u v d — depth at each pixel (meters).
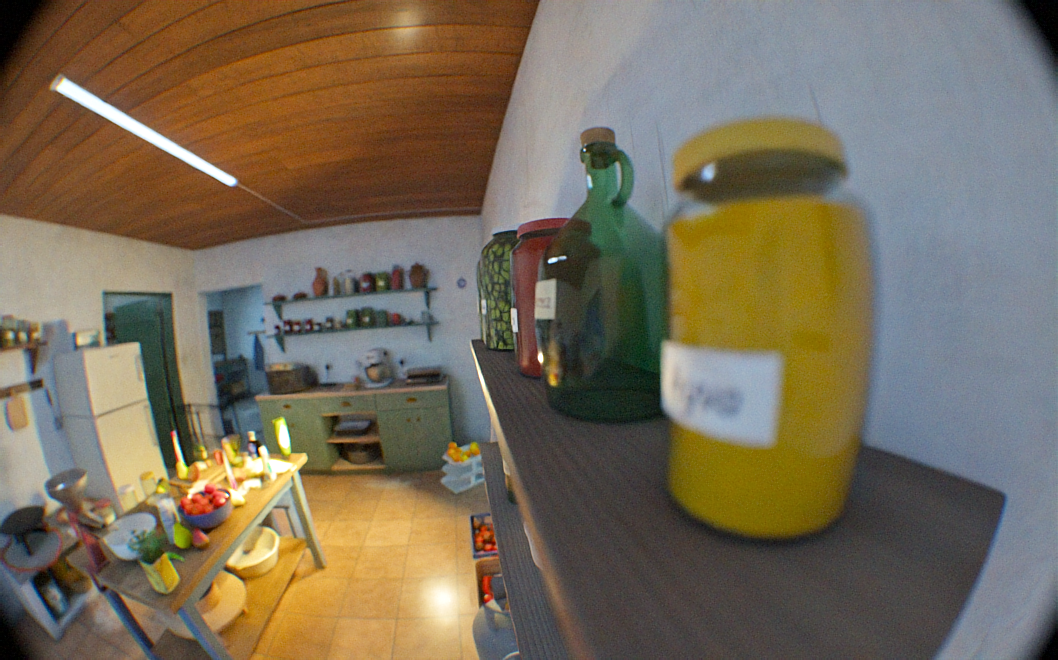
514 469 0.196
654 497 0.151
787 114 0.185
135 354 1.456
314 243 3.082
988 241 0.065
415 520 2.282
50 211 0.614
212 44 0.526
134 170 0.919
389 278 3.289
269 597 1.100
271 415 2.704
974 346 0.081
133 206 1.248
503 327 0.714
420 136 1.614
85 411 0.959
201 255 2.760
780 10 0.146
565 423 0.268
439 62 1.020
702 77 0.264
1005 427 0.057
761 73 0.194
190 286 2.705
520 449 0.222
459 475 2.788
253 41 0.612
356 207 2.653
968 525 0.052
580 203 0.655
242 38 0.574
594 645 0.073
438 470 3.134
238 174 1.499
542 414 0.295
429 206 2.927
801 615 0.063
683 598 0.086
